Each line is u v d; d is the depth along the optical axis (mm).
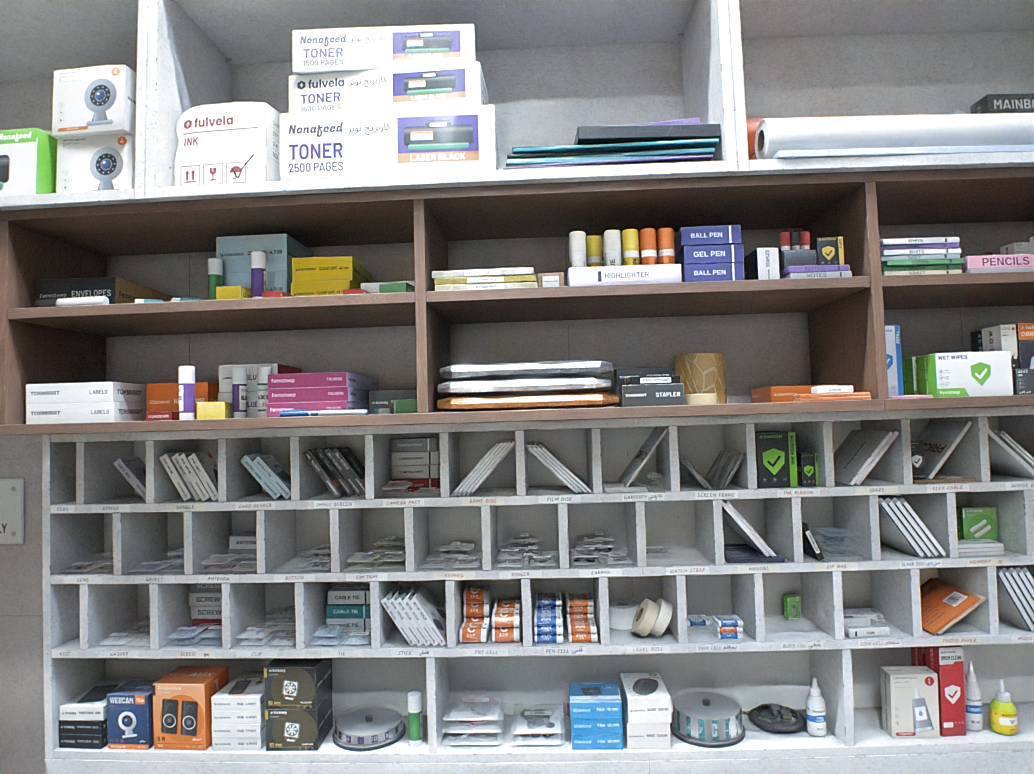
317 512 1347
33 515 1377
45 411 1140
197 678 1220
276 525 1248
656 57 1361
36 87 1415
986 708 1250
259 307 1106
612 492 1180
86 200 1104
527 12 1247
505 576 1171
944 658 1157
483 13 1246
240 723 1187
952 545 1143
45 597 1204
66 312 1120
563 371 1096
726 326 1337
